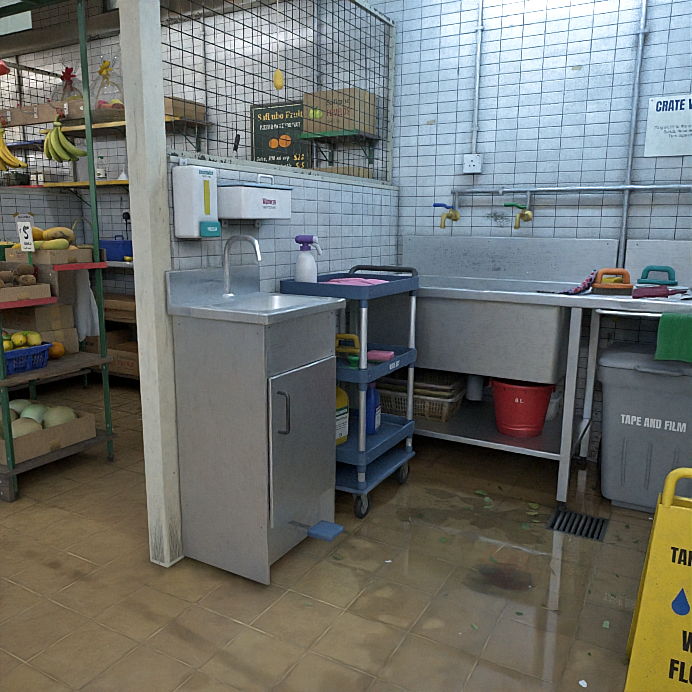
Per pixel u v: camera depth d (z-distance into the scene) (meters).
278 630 1.698
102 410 3.670
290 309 1.784
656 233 2.656
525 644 1.650
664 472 2.337
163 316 1.873
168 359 1.909
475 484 2.668
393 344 2.739
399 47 3.083
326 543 2.163
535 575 1.977
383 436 2.526
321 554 2.091
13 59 4.528
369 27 3.143
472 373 2.583
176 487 1.997
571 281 2.839
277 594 1.863
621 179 2.689
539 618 1.760
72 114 2.645
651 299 2.190
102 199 4.305
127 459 2.914
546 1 2.722
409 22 3.038
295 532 2.097
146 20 1.707
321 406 2.023
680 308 2.109
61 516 2.344
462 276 3.091
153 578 1.940
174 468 1.980
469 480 2.709
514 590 1.894
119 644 1.635
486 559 2.069
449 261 3.111
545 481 2.706
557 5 2.703
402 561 2.052
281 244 2.350
